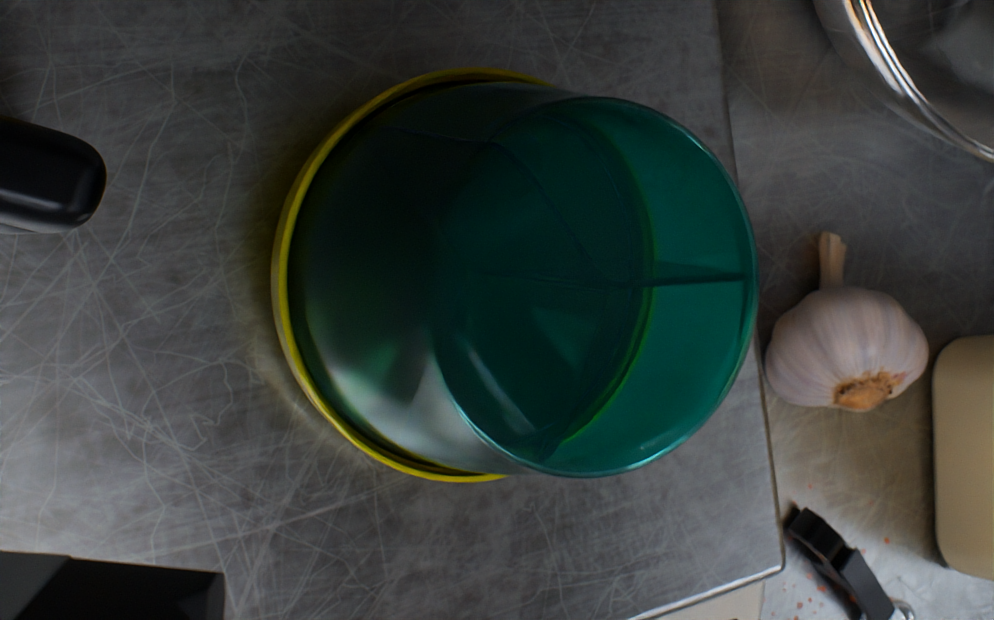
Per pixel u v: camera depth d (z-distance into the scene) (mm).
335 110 361
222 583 89
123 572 85
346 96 363
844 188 567
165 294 335
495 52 388
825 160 562
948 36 601
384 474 362
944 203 597
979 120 570
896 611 568
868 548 561
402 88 347
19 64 320
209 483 338
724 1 539
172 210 337
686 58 424
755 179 542
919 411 582
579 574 392
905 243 583
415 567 365
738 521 423
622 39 411
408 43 374
